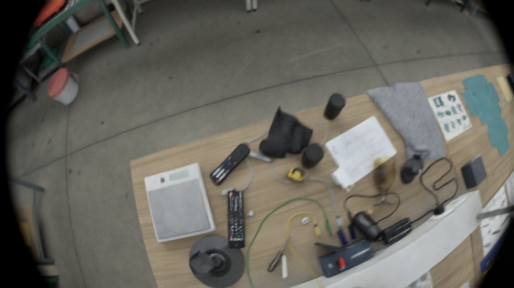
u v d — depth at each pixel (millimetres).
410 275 531
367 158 786
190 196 694
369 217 657
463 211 590
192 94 1782
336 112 769
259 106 1747
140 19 2140
